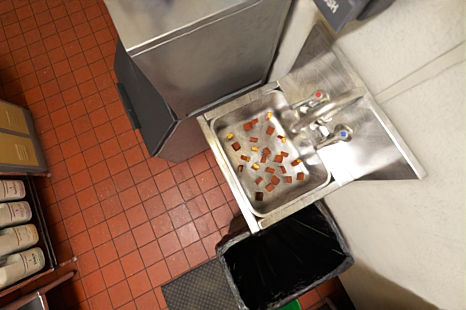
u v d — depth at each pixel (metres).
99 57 1.588
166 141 0.804
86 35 1.631
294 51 0.544
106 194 1.370
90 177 1.394
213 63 0.461
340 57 0.394
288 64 0.602
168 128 0.705
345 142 0.492
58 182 1.389
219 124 0.634
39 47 1.611
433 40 0.256
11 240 1.016
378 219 0.539
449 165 0.307
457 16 0.226
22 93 1.529
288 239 1.058
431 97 0.288
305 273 0.750
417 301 0.544
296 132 0.362
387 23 0.297
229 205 1.350
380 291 0.726
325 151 0.548
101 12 1.676
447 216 0.349
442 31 0.244
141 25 0.330
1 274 0.922
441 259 0.404
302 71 0.523
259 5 0.363
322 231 0.793
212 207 1.348
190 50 0.387
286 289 0.714
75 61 1.582
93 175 1.397
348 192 0.618
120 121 1.477
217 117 0.572
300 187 0.633
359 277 0.851
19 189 1.176
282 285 0.744
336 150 0.544
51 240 1.312
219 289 1.240
